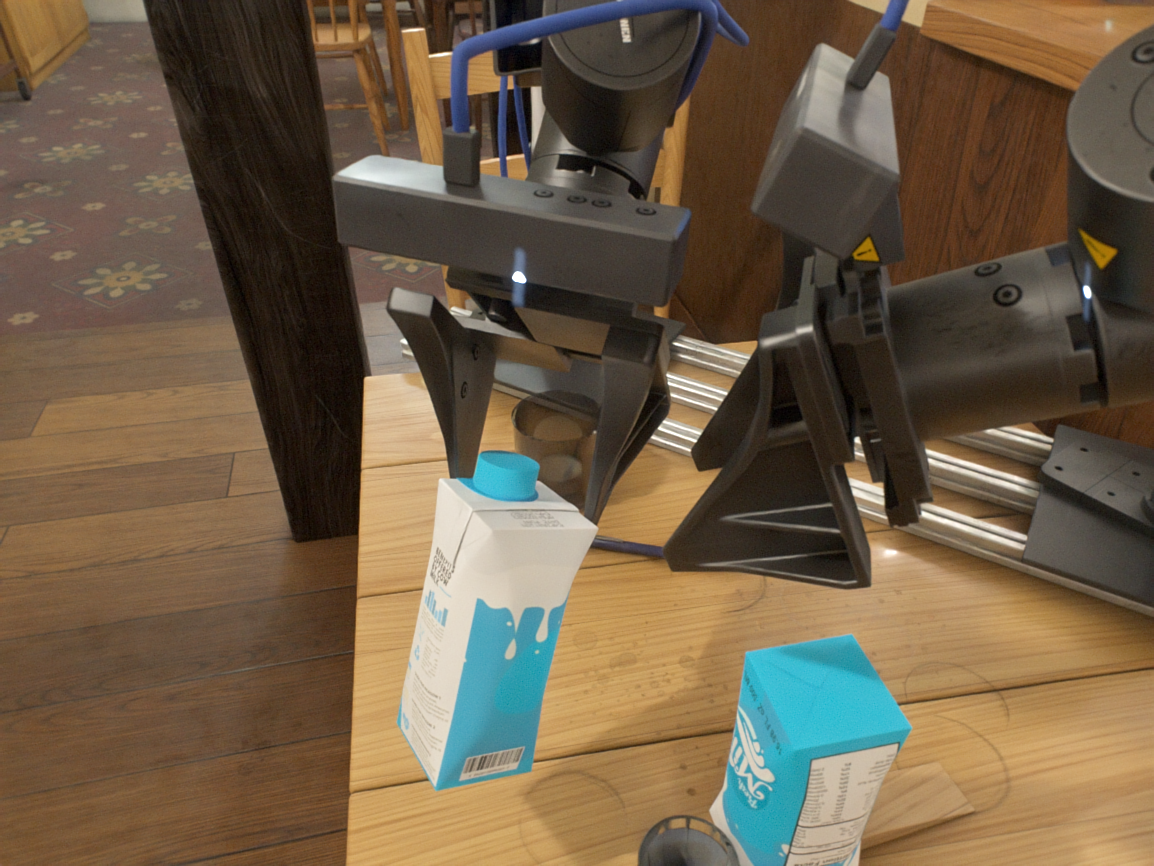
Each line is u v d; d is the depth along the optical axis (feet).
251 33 3.889
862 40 4.303
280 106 4.090
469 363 1.302
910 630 1.951
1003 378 0.889
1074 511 2.153
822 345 0.843
